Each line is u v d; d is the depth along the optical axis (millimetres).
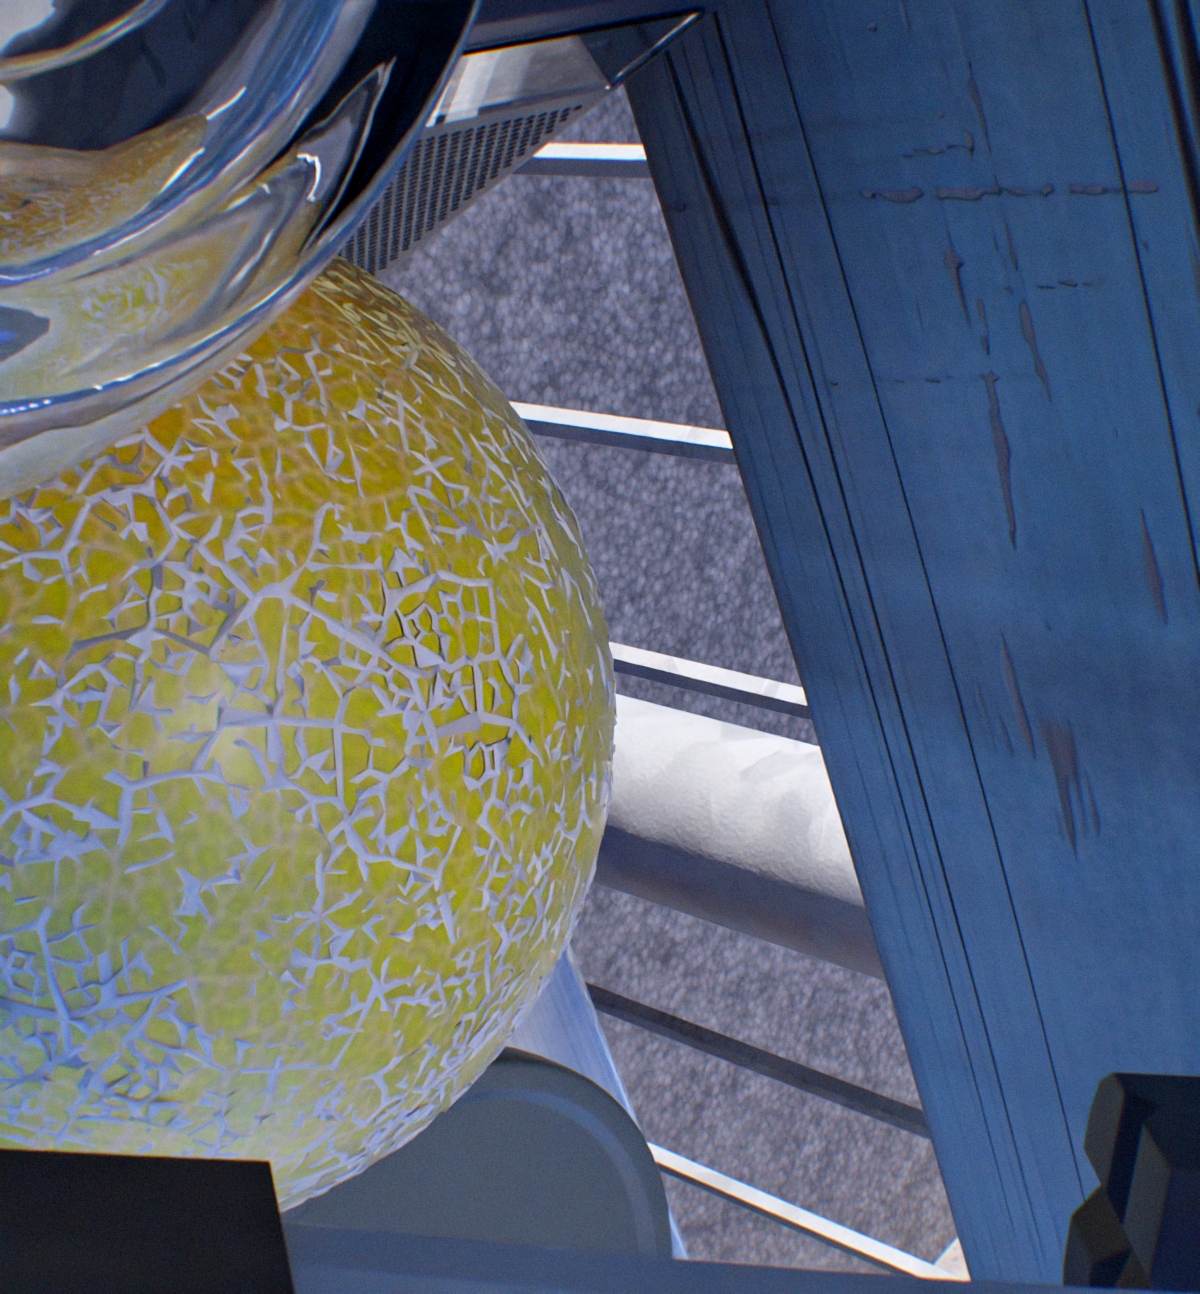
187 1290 69
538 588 279
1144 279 305
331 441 259
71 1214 77
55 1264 71
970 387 340
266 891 248
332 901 253
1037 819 385
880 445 361
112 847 241
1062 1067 420
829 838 628
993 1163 454
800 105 331
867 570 380
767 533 392
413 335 286
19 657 240
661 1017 738
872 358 351
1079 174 303
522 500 284
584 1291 80
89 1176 83
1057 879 390
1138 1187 125
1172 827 363
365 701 253
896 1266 719
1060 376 326
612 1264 84
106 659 241
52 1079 250
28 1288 68
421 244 381
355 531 256
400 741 256
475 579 268
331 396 263
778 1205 757
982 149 312
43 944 242
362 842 254
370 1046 267
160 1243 74
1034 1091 430
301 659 249
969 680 377
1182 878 368
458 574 266
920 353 343
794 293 355
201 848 244
